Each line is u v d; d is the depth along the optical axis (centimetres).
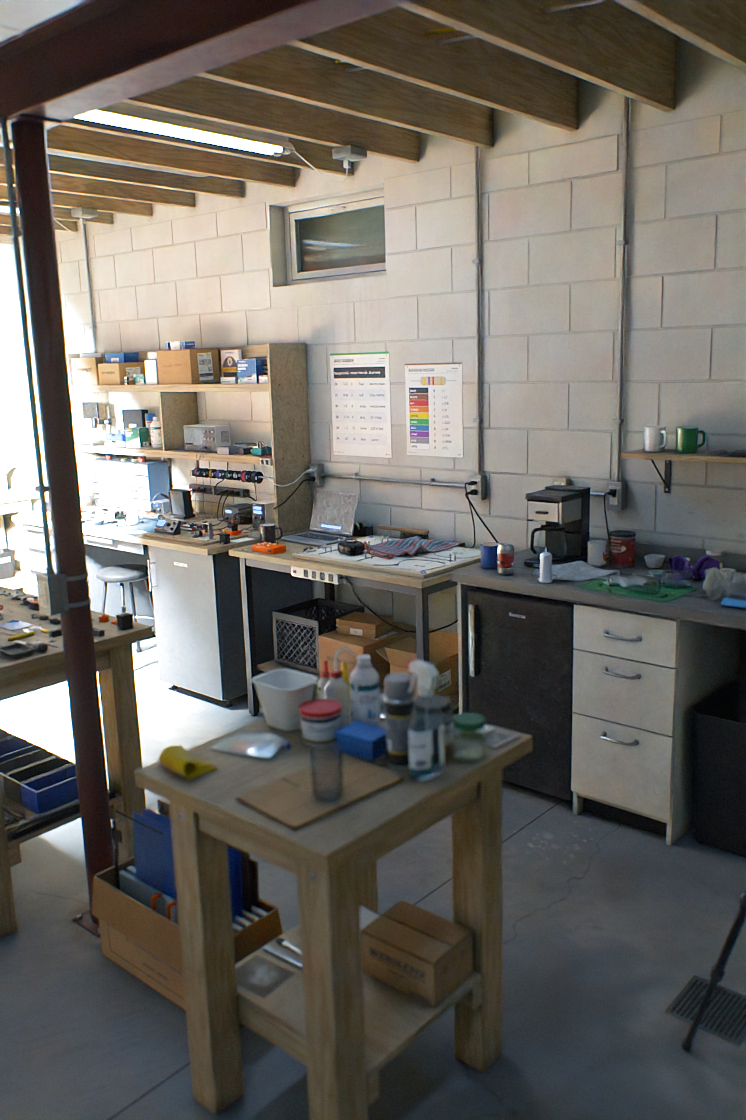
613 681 341.8
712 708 347.0
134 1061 242.5
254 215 506.9
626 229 372.8
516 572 375.5
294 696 226.8
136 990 270.1
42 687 298.9
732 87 338.2
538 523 423.4
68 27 234.7
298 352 493.8
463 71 320.2
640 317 375.4
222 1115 224.2
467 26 256.2
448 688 426.8
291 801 192.5
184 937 219.4
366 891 257.7
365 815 187.4
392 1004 219.1
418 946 221.2
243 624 488.9
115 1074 238.3
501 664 377.2
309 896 186.2
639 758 340.3
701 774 334.9
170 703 498.9
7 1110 227.7
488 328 422.7
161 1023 256.2
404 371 458.4
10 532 746.7
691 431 355.7
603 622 340.3
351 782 200.3
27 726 472.8
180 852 214.2
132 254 582.4
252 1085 233.3
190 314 556.7
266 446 506.6
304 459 506.1
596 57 306.7
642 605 326.5
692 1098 225.1
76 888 324.1
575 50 296.9
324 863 173.6
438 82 311.1
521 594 372.7
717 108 342.8
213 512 569.8
